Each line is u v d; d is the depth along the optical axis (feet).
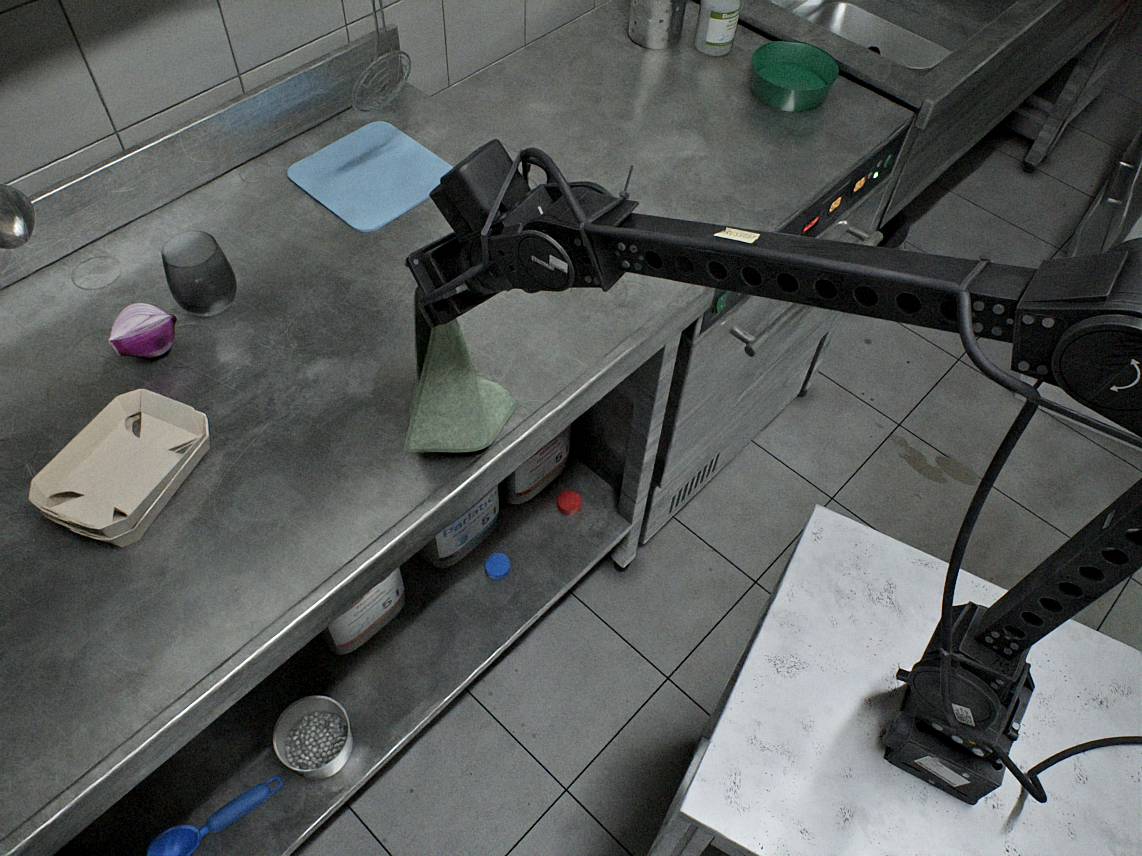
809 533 3.382
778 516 6.855
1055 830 2.789
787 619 3.173
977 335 1.784
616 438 5.830
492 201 2.397
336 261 4.229
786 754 2.896
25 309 3.979
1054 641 3.162
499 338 3.983
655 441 5.257
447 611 5.507
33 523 3.356
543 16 5.786
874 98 5.285
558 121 5.039
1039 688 3.058
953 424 7.442
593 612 6.338
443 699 5.186
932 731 2.740
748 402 6.173
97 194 4.119
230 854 4.666
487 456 3.578
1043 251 8.737
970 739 2.473
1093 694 3.053
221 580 3.249
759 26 5.637
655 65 5.401
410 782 5.614
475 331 4.002
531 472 5.722
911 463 7.190
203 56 4.206
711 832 2.774
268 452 3.582
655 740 5.824
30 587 3.205
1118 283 1.566
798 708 2.986
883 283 1.834
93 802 2.833
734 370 5.488
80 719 2.940
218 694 3.018
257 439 3.617
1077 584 2.072
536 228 2.292
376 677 5.247
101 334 3.911
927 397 7.602
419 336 3.190
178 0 3.964
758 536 6.746
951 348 7.942
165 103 4.202
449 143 4.782
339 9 4.610
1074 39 7.159
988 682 2.436
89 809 2.839
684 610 6.369
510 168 2.440
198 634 3.125
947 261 1.815
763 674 3.051
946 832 2.774
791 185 4.785
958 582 3.284
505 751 5.747
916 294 1.805
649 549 6.646
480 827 5.475
